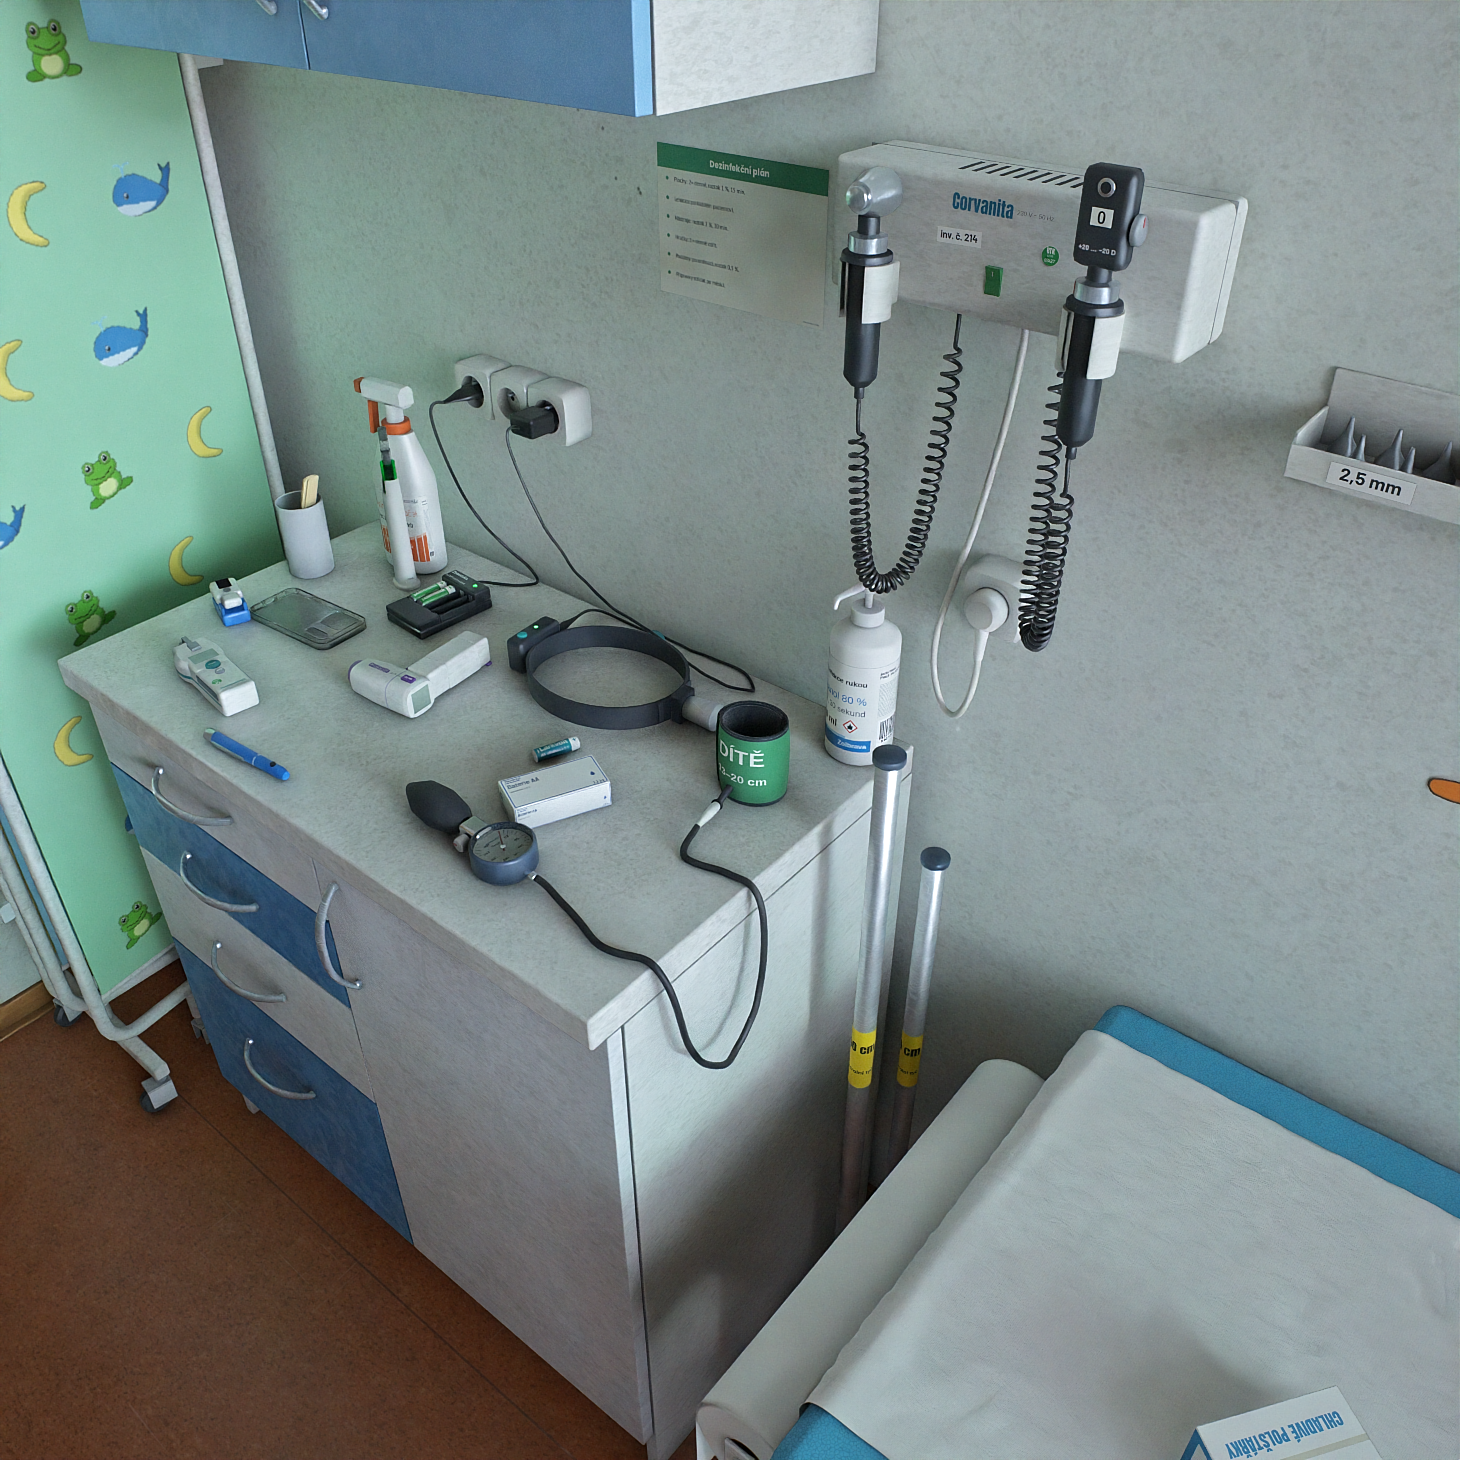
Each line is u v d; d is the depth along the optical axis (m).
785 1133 1.481
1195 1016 1.324
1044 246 0.954
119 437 1.645
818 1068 1.487
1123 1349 1.014
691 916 1.143
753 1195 1.475
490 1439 1.605
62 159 1.464
